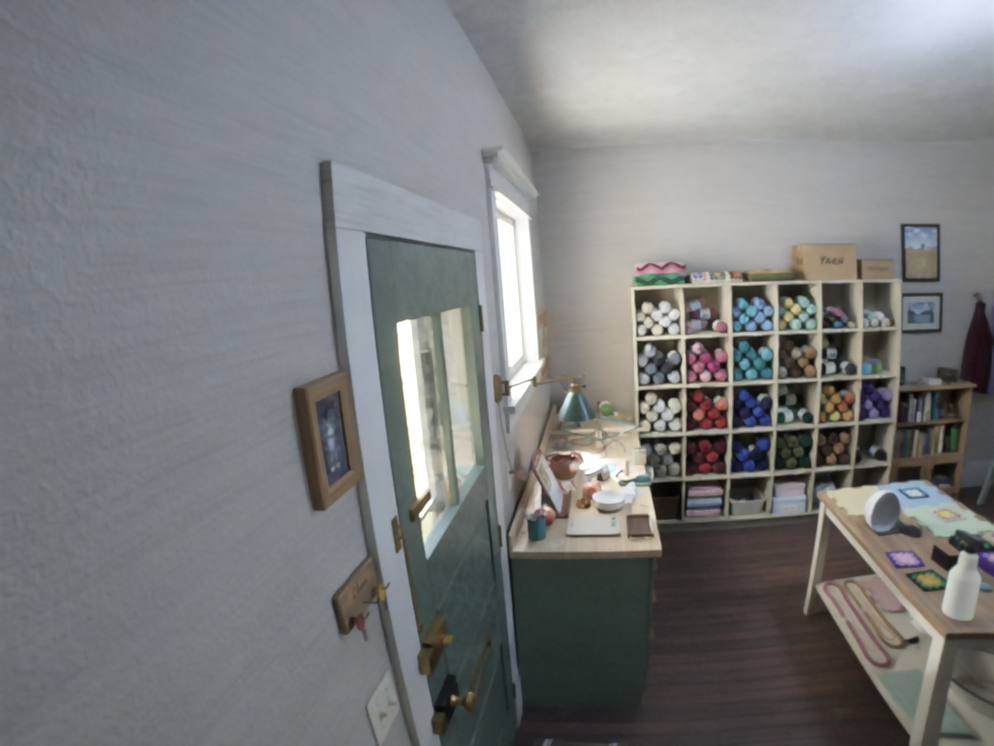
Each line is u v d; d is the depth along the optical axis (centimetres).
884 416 339.5
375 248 95.3
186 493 48.7
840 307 360.6
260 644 57.2
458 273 153.0
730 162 359.6
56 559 32.3
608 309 398.4
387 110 105.9
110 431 39.4
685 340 389.0
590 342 405.6
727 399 365.9
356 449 84.1
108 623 36.1
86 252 36.8
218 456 54.4
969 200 324.4
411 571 99.0
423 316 121.5
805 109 269.7
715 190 366.1
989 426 352.0
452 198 156.4
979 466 357.7
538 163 386.5
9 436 29.7
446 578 127.5
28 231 31.3
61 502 33.5
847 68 201.8
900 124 282.2
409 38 119.0
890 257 347.1
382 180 98.5
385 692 89.2
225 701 48.7
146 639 39.9
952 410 350.7
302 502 71.0
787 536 349.8
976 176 320.0
